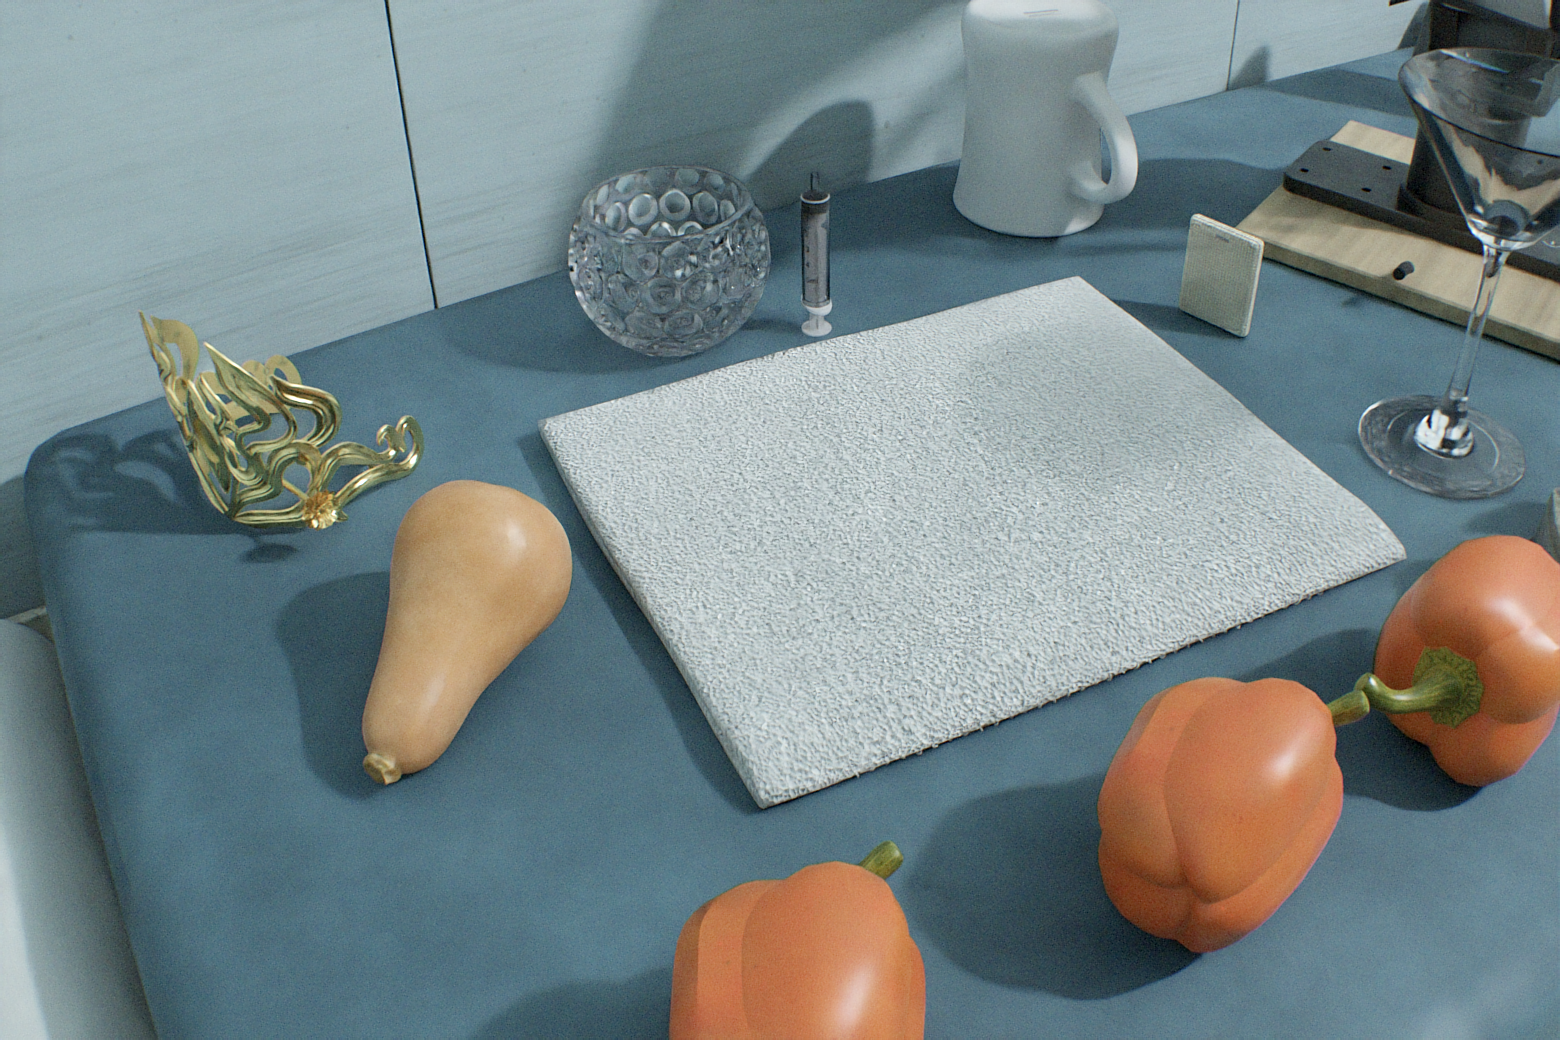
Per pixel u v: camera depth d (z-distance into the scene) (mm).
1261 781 410
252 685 550
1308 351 719
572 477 631
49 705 656
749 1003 361
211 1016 435
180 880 476
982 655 542
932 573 580
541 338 742
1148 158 898
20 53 617
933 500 616
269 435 682
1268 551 583
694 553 590
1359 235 791
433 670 506
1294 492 611
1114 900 437
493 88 753
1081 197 809
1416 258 770
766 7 809
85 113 648
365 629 574
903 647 547
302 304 764
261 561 609
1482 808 485
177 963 453
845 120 881
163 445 679
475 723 533
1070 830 488
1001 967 445
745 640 550
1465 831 477
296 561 608
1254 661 548
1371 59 1047
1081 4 787
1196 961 443
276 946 455
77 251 682
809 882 387
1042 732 524
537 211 808
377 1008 437
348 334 789
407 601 517
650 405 672
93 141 657
